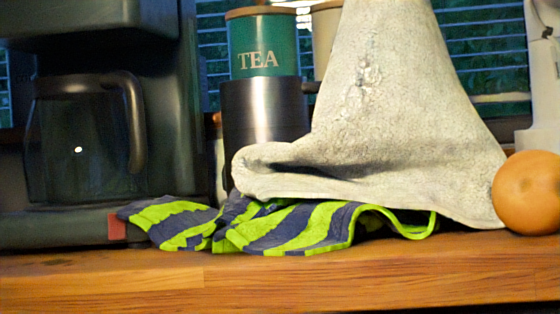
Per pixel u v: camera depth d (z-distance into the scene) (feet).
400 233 2.681
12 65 4.116
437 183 2.869
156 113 3.558
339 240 2.628
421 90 2.762
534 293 2.344
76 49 3.313
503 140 4.229
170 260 2.621
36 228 3.063
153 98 3.559
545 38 3.596
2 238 3.081
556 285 2.339
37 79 3.199
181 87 3.550
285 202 2.732
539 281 2.343
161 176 3.559
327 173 2.881
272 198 2.707
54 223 3.055
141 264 2.570
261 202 2.876
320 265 2.395
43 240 3.065
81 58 3.598
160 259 2.668
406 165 2.843
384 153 2.771
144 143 3.054
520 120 4.223
